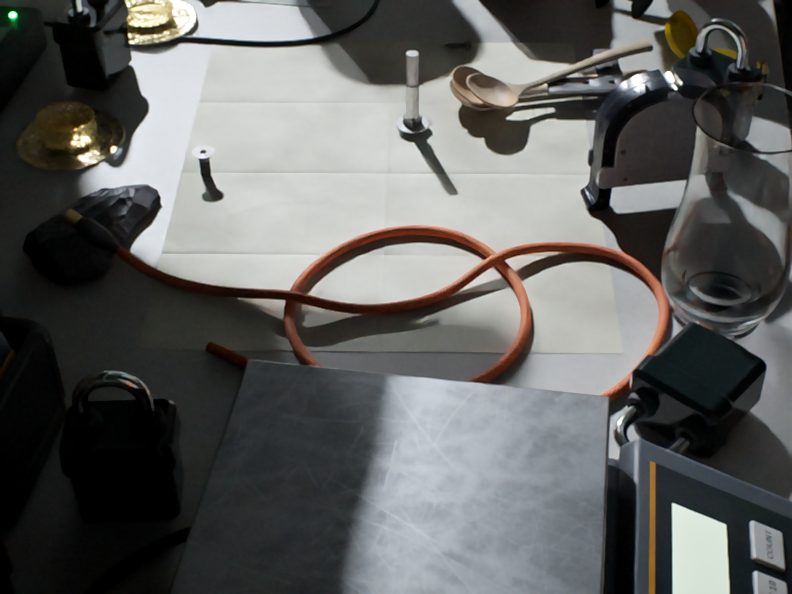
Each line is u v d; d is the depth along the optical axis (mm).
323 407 630
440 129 973
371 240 869
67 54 995
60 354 793
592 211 895
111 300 830
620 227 883
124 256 840
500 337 801
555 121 980
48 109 967
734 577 609
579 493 589
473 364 783
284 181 925
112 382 639
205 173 927
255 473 599
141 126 980
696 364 724
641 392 724
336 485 593
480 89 980
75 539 686
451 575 555
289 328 798
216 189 919
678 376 714
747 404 729
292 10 1113
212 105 1001
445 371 779
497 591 549
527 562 560
